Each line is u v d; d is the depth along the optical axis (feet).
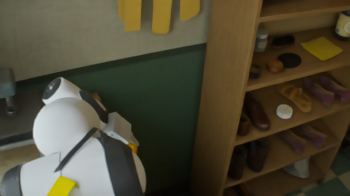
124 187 1.726
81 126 1.949
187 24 5.283
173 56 5.520
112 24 4.817
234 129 5.365
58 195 1.636
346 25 5.885
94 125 2.101
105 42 4.933
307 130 7.224
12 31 4.298
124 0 4.566
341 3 4.878
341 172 8.170
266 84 5.073
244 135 5.665
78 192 1.689
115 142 1.863
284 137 6.992
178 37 5.355
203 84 5.959
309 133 7.131
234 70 5.006
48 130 1.899
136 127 6.061
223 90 5.404
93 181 1.708
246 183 7.224
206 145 6.343
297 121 5.980
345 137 8.559
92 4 4.538
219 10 5.012
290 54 5.601
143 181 1.827
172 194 7.554
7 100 3.583
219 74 5.411
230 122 5.411
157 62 5.469
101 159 1.765
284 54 5.589
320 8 4.677
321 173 7.718
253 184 7.468
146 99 5.799
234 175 6.225
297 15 4.549
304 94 6.282
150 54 5.327
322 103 6.356
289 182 7.524
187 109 6.280
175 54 5.502
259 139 6.379
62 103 1.985
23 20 4.279
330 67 5.464
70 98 2.147
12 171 1.760
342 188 7.814
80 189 1.692
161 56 5.424
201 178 6.848
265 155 6.237
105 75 5.240
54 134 1.896
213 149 6.123
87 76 5.129
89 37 4.793
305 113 6.137
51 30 4.514
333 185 7.881
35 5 4.236
